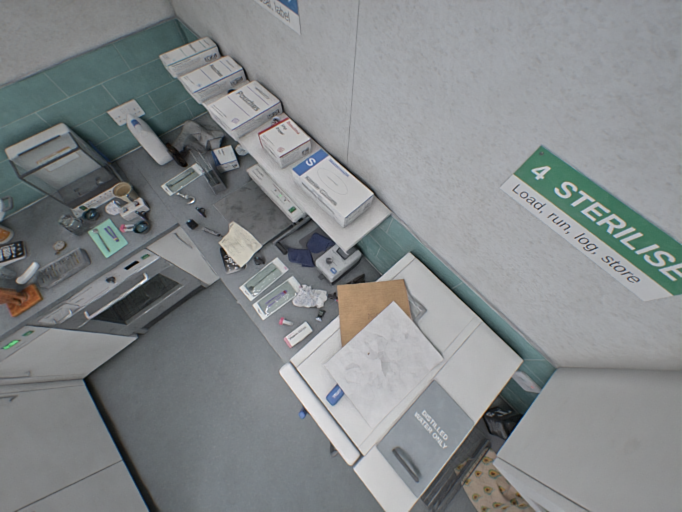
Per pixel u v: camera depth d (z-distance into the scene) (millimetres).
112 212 1356
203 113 1641
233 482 1677
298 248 1322
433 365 744
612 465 415
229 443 1756
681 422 389
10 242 1271
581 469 447
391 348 742
